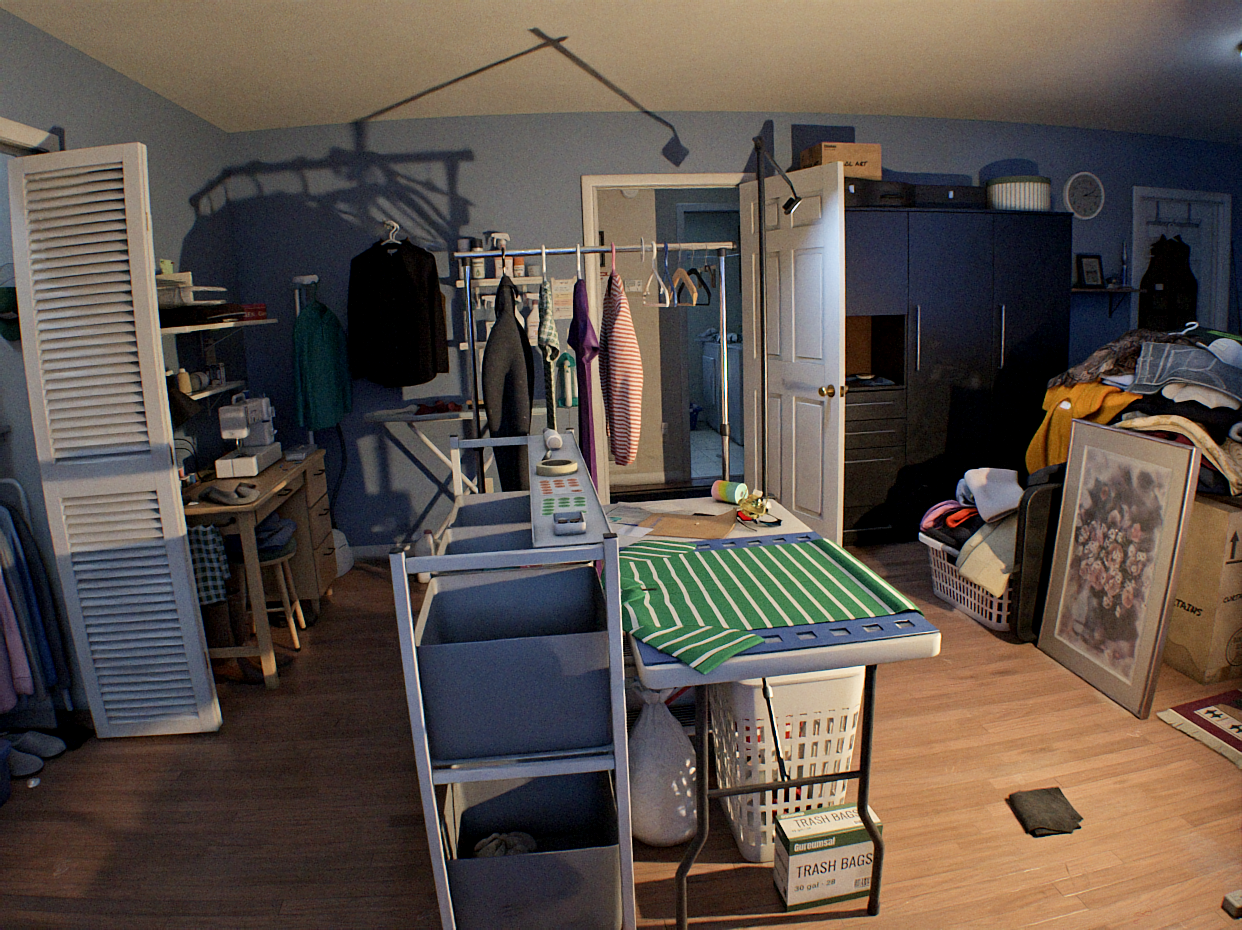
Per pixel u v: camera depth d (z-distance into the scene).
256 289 4.124
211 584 2.747
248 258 4.087
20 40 2.024
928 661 2.977
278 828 2.088
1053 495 2.986
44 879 1.788
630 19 2.733
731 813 2.033
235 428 3.211
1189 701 2.494
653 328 5.871
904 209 4.020
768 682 1.735
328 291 4.180
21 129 2.058
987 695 2.685
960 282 4.142
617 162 4.248
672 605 1.725
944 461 4.329
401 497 4.448
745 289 4.416
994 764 2.272
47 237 2.178
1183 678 2.654
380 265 4.022
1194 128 4.324
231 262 4.003
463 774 1.447
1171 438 2.681
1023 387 4.309
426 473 4.441
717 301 8.686
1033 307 4.226
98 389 2.305
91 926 1.645
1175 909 1.595
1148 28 2.641
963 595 3.382
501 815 1.914
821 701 1.820
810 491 4.112
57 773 2.289
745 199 4.300
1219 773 2.075
